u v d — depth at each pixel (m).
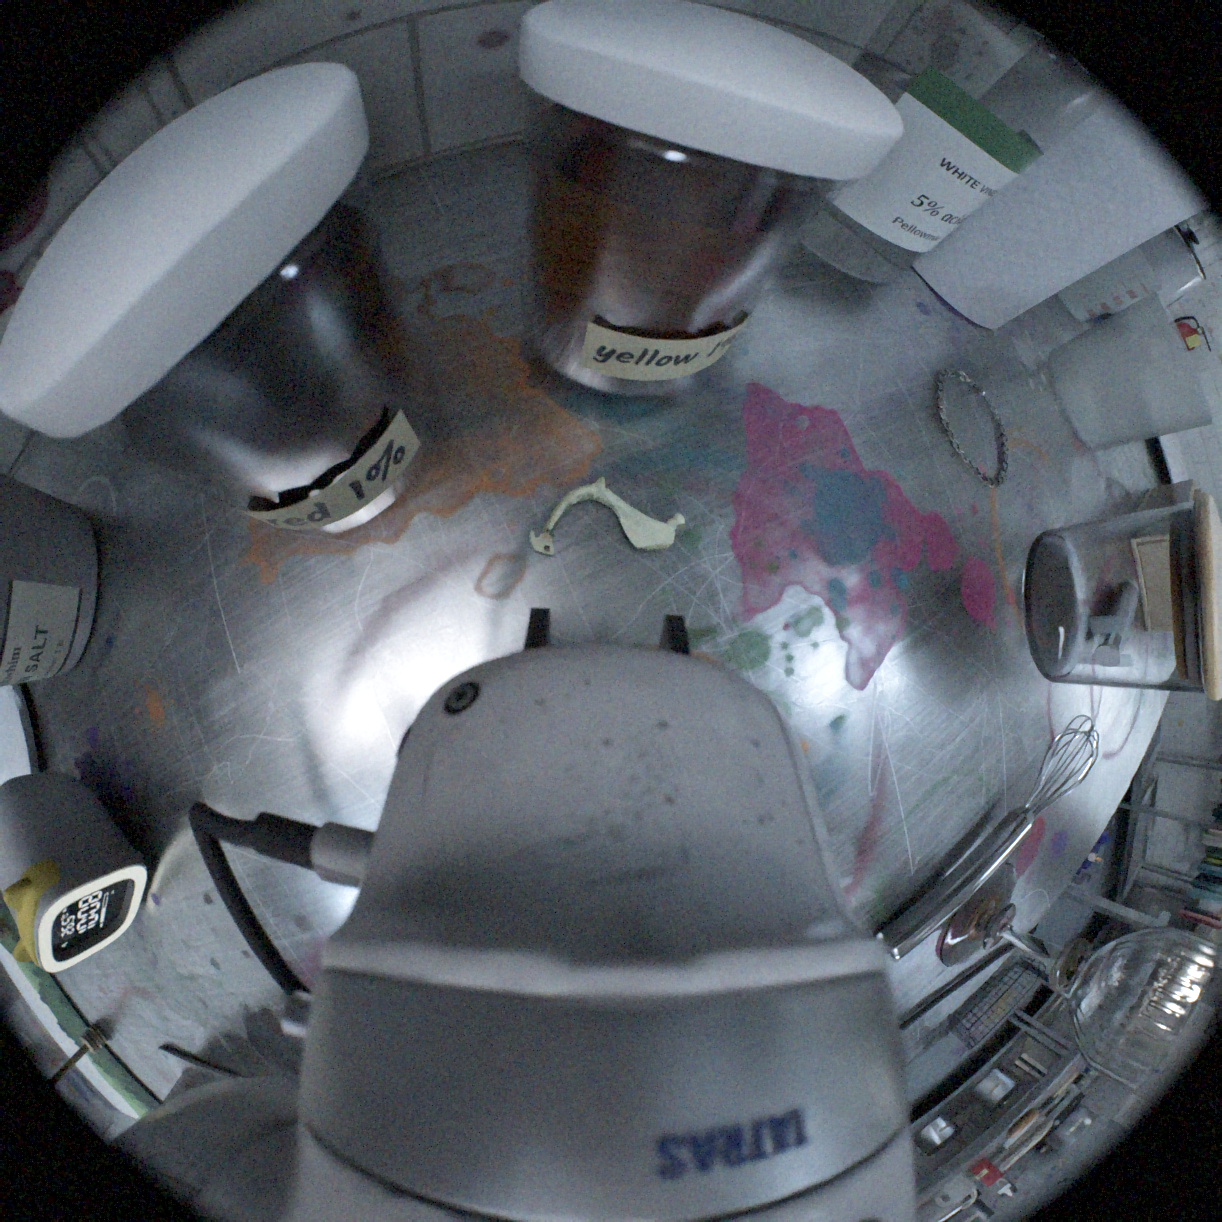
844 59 0.108
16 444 0.093
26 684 0.109
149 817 0.128
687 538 0.168
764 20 0.084
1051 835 0.209
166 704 0.133
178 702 0.135
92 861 0.084
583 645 0.077
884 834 0.181
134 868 0.108
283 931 0.138
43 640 0.088
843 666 0.178
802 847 0.054
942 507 0.190
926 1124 1.092
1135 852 1.341
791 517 0.175
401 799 0.059
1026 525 0.203
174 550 0.136
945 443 0.192
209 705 0.138
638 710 0.064
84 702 0.122
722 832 0.051
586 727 0.061
